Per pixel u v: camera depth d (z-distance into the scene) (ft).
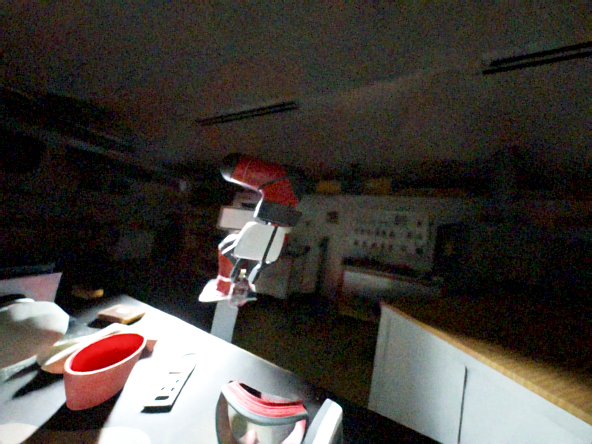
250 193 10.380
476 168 7.390
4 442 0.759
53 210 8.612
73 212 9.222
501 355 1.687
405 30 2.761
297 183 1.168
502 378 1.533
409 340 2.328
